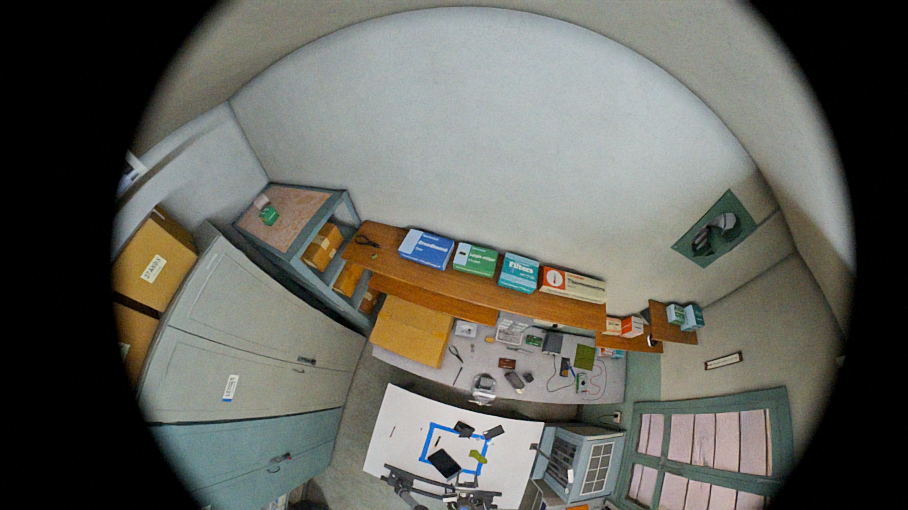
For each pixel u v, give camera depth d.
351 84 0.315
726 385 0.377
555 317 0.715
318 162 0.576
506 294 0.744
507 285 0.743
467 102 0.365
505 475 0.867
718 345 0.533
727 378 0.389
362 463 1.099
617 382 1.260
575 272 0.817
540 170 0.485
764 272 0.315
